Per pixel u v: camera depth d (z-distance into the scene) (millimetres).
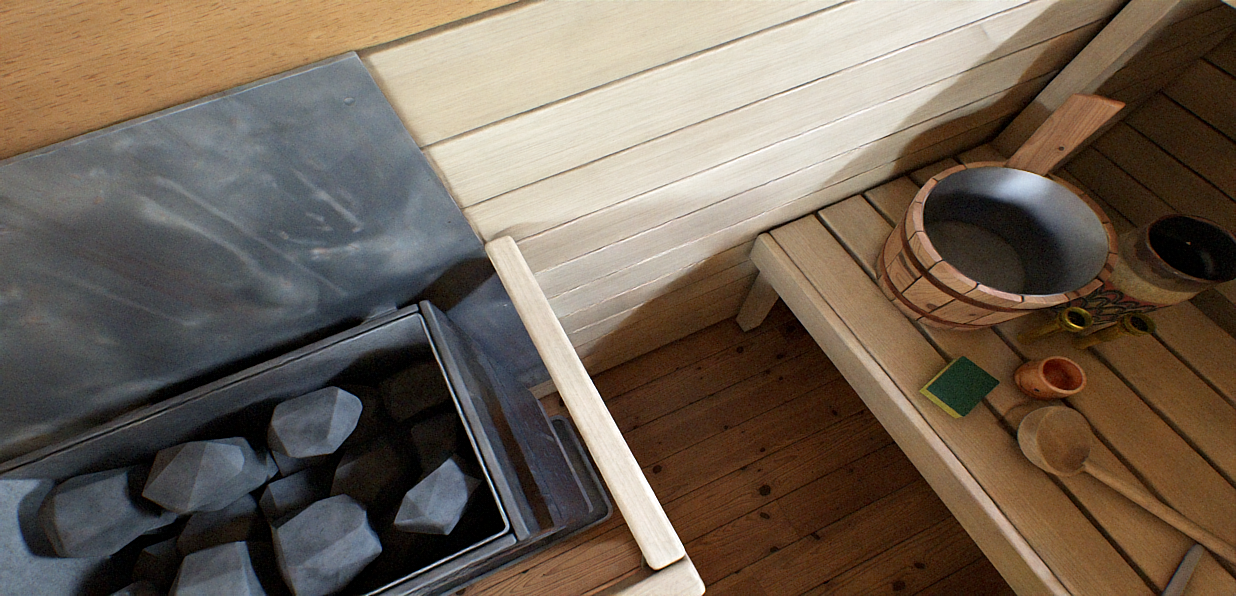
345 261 471
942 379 719
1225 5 835
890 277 764
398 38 315
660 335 1199
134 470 470
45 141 284
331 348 490
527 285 508
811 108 586
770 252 852
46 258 340
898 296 763
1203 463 678
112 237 346
